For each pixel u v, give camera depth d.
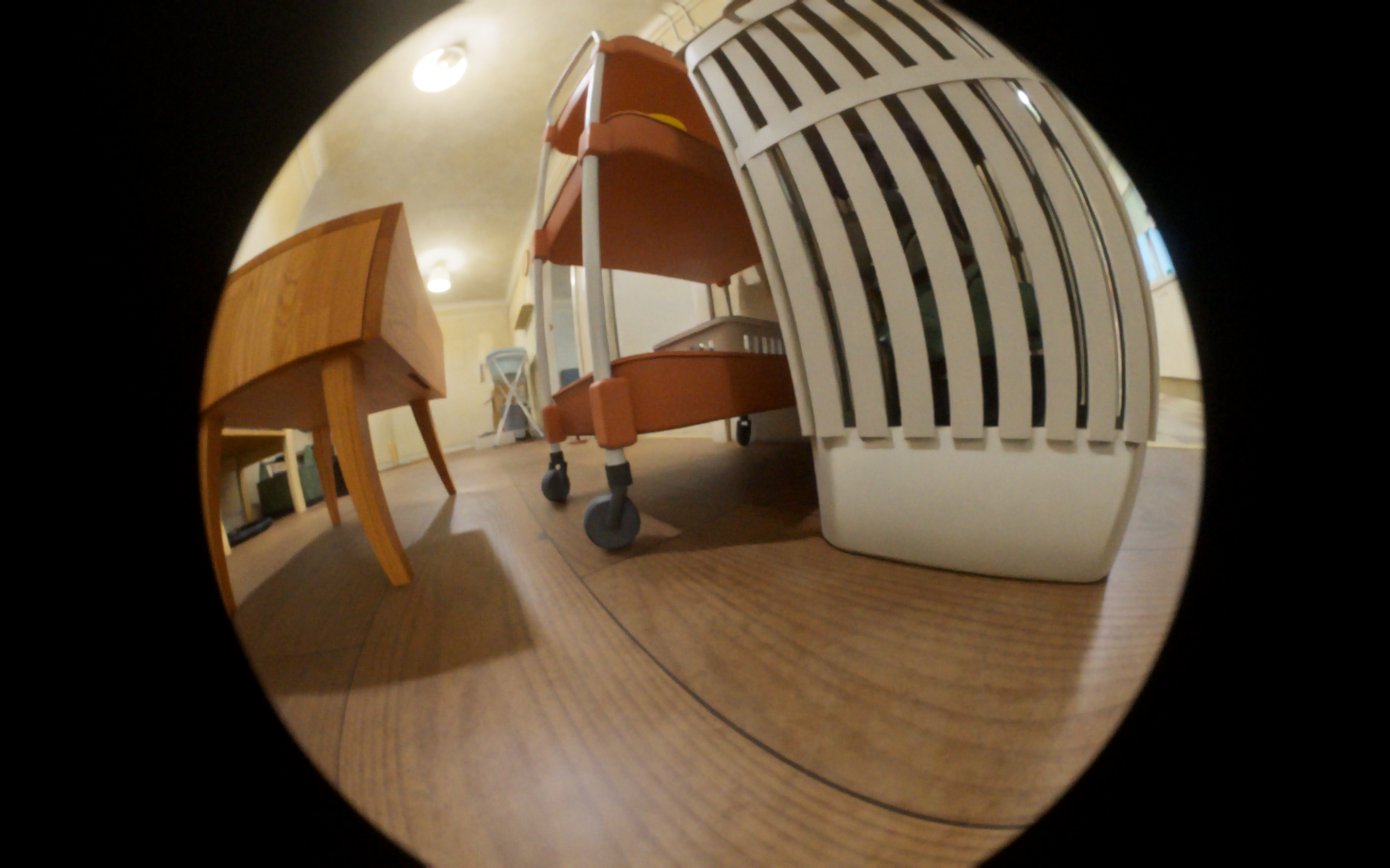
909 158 0.080
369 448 0.165
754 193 0.160
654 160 0.223
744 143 0.140
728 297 0.641
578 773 0.054
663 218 0.347
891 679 0.079
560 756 0.060
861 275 0.197
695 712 0.086
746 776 0.055
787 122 0.113
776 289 0.173
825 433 0.173
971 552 0.116
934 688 0.065
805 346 0.167
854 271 0.130
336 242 0.082
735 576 0.183
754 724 0.077
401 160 0.659
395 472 1.604
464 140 0.881
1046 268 0.054
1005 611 0.081
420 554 0.229
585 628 0.141
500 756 0.052
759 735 0.071
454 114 0.594
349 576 0.149
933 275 0.101
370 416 2.097
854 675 0.088
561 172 1.520
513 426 2.460
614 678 0.105
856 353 0.145
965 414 0.109
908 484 0.141
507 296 3.844
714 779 0.055
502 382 2.621
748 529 0.252
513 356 2.311
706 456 0.620
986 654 0.066
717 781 0.054
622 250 0.420
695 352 0.246
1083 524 0.060
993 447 0.101
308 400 0.154
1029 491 0.087
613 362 0.229
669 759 0.064
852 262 0.129
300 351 0.082
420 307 0.283
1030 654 0.050
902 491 0.145
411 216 1.299
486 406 3.939
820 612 0.133
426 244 1.804
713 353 0.260
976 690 0.053
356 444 0.146
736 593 0.165
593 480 0.529
